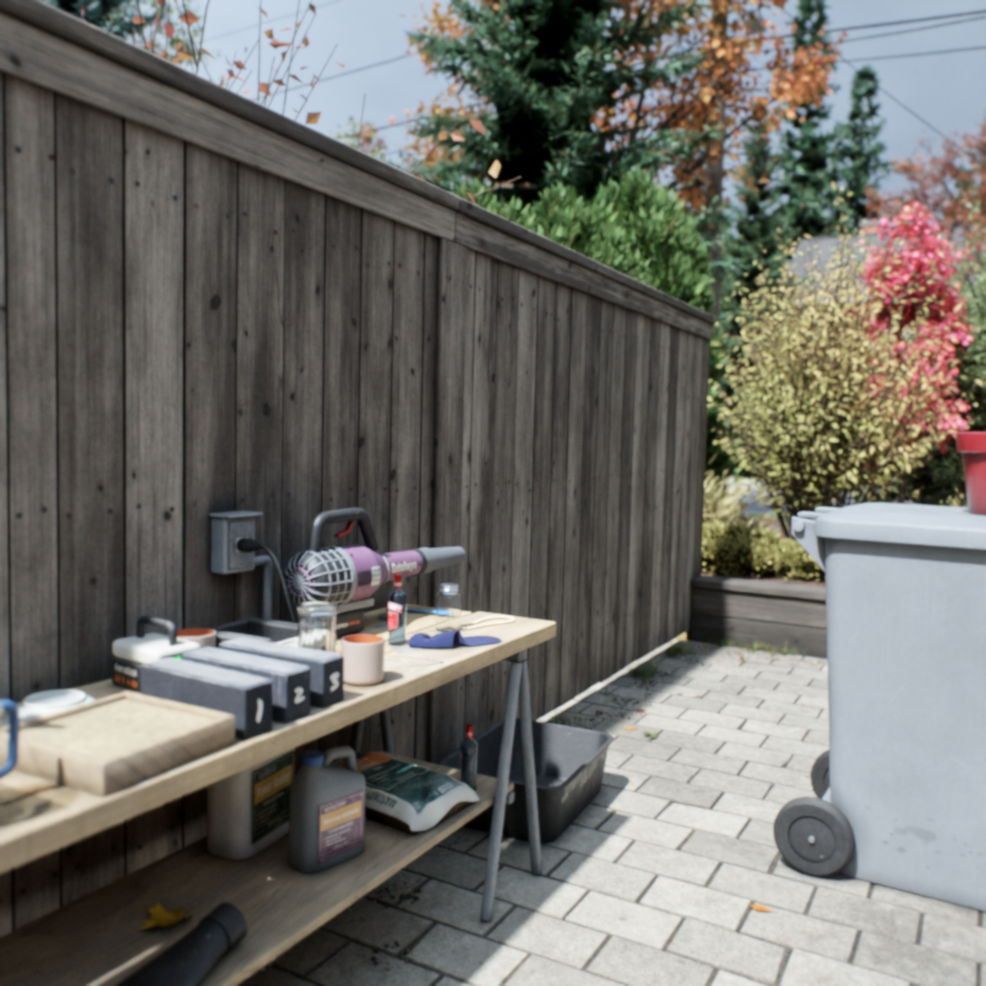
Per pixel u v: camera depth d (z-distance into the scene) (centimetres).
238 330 193.0
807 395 563.7
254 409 198.4
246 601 199.5
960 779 214.0
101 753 117.6
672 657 458.5
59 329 156.3
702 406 498.1
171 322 177.3
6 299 148.0
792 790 286.6
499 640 202.6
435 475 262.2
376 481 239.0
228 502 193.1
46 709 137.7
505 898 215.5
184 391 181.2
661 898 217.0
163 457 177.4
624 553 404.2
